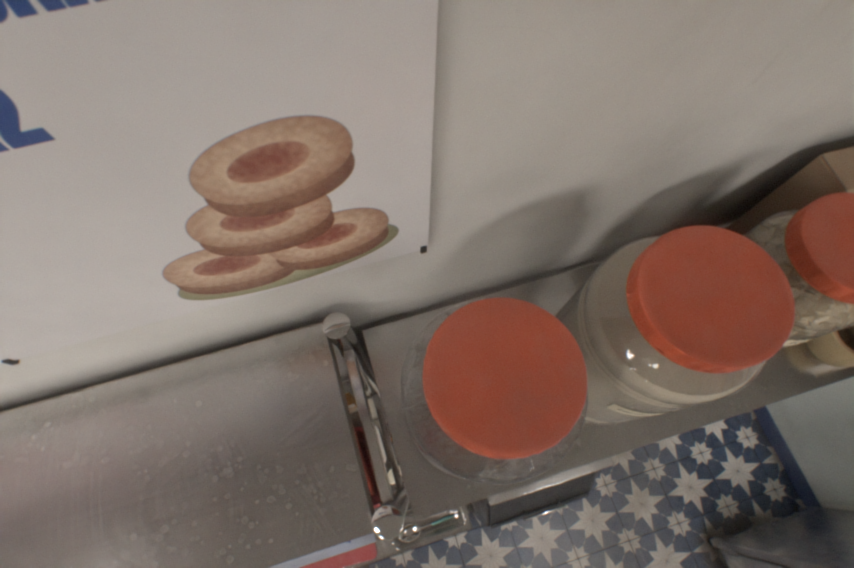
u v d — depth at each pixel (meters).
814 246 0.471
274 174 0.331
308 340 0.608
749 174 0.619
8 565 0.521
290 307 0.578
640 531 2.324
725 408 0.668
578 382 0.379
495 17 0.273
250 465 0.556
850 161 0.569
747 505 2.363
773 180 0.668
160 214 0.335
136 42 0.218
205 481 0.550
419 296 0.680
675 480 2.404
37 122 0.240
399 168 0.368
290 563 0.521
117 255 0.364
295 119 0.290
